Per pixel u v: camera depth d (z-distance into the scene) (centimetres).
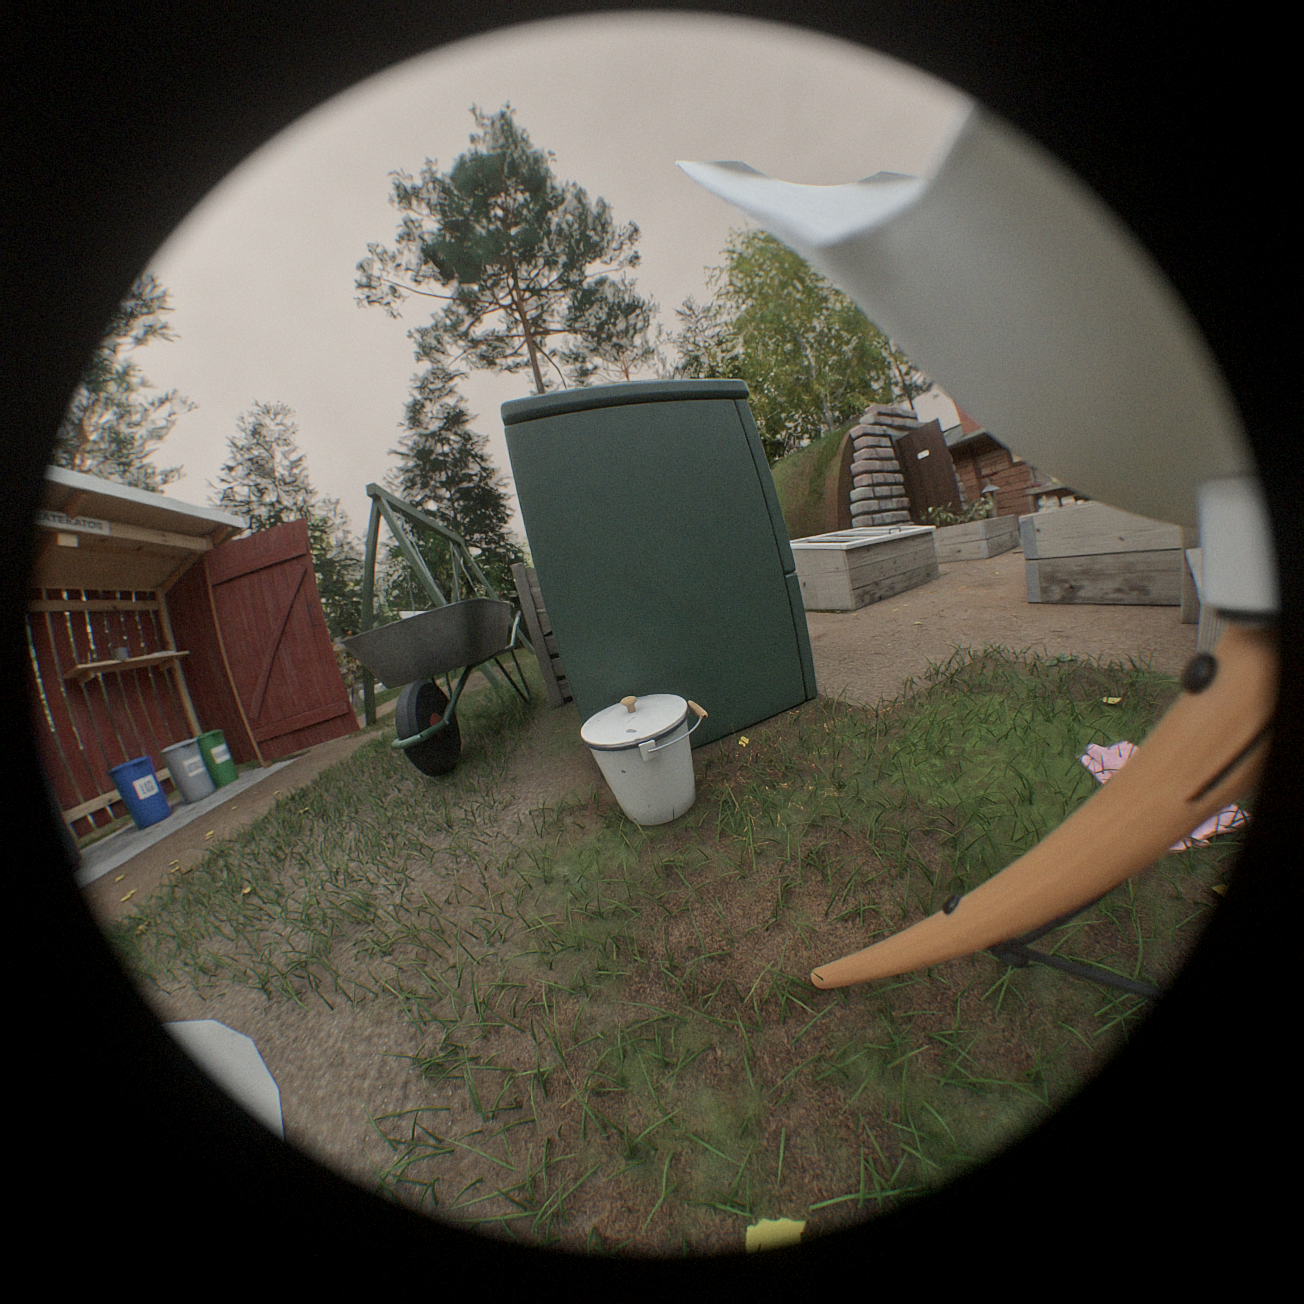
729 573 80.3
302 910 33.5
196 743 102.9
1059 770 29.5
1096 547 63.9
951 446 484.7
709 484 77.3
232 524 131.7
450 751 103.3
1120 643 44.0
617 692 75.8
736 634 82.0
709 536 78.3
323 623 170.2
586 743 55.3
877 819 39.6
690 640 79.1
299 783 108.0
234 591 133.6
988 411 6.2
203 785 98.5
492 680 244.7
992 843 26.1
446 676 172.2
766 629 84.1
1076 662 48.6
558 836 56.5
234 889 35.6
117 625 75.6
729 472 78.4
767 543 82.4
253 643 142.2
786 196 13.0
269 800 90.1
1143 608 49.4
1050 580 85.0
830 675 102.7
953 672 71.0
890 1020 14.6
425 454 576.8
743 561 81.0
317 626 167.9
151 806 63.8
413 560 221.5
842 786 49.5
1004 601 110.6
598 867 46.5
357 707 360.4
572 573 71.3
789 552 84.2
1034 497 388.8
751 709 84.9
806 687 89.3
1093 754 26.6
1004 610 100.6
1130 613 51.6
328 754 153.3
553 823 62.2
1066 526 73.3
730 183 11.0
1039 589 90.5
